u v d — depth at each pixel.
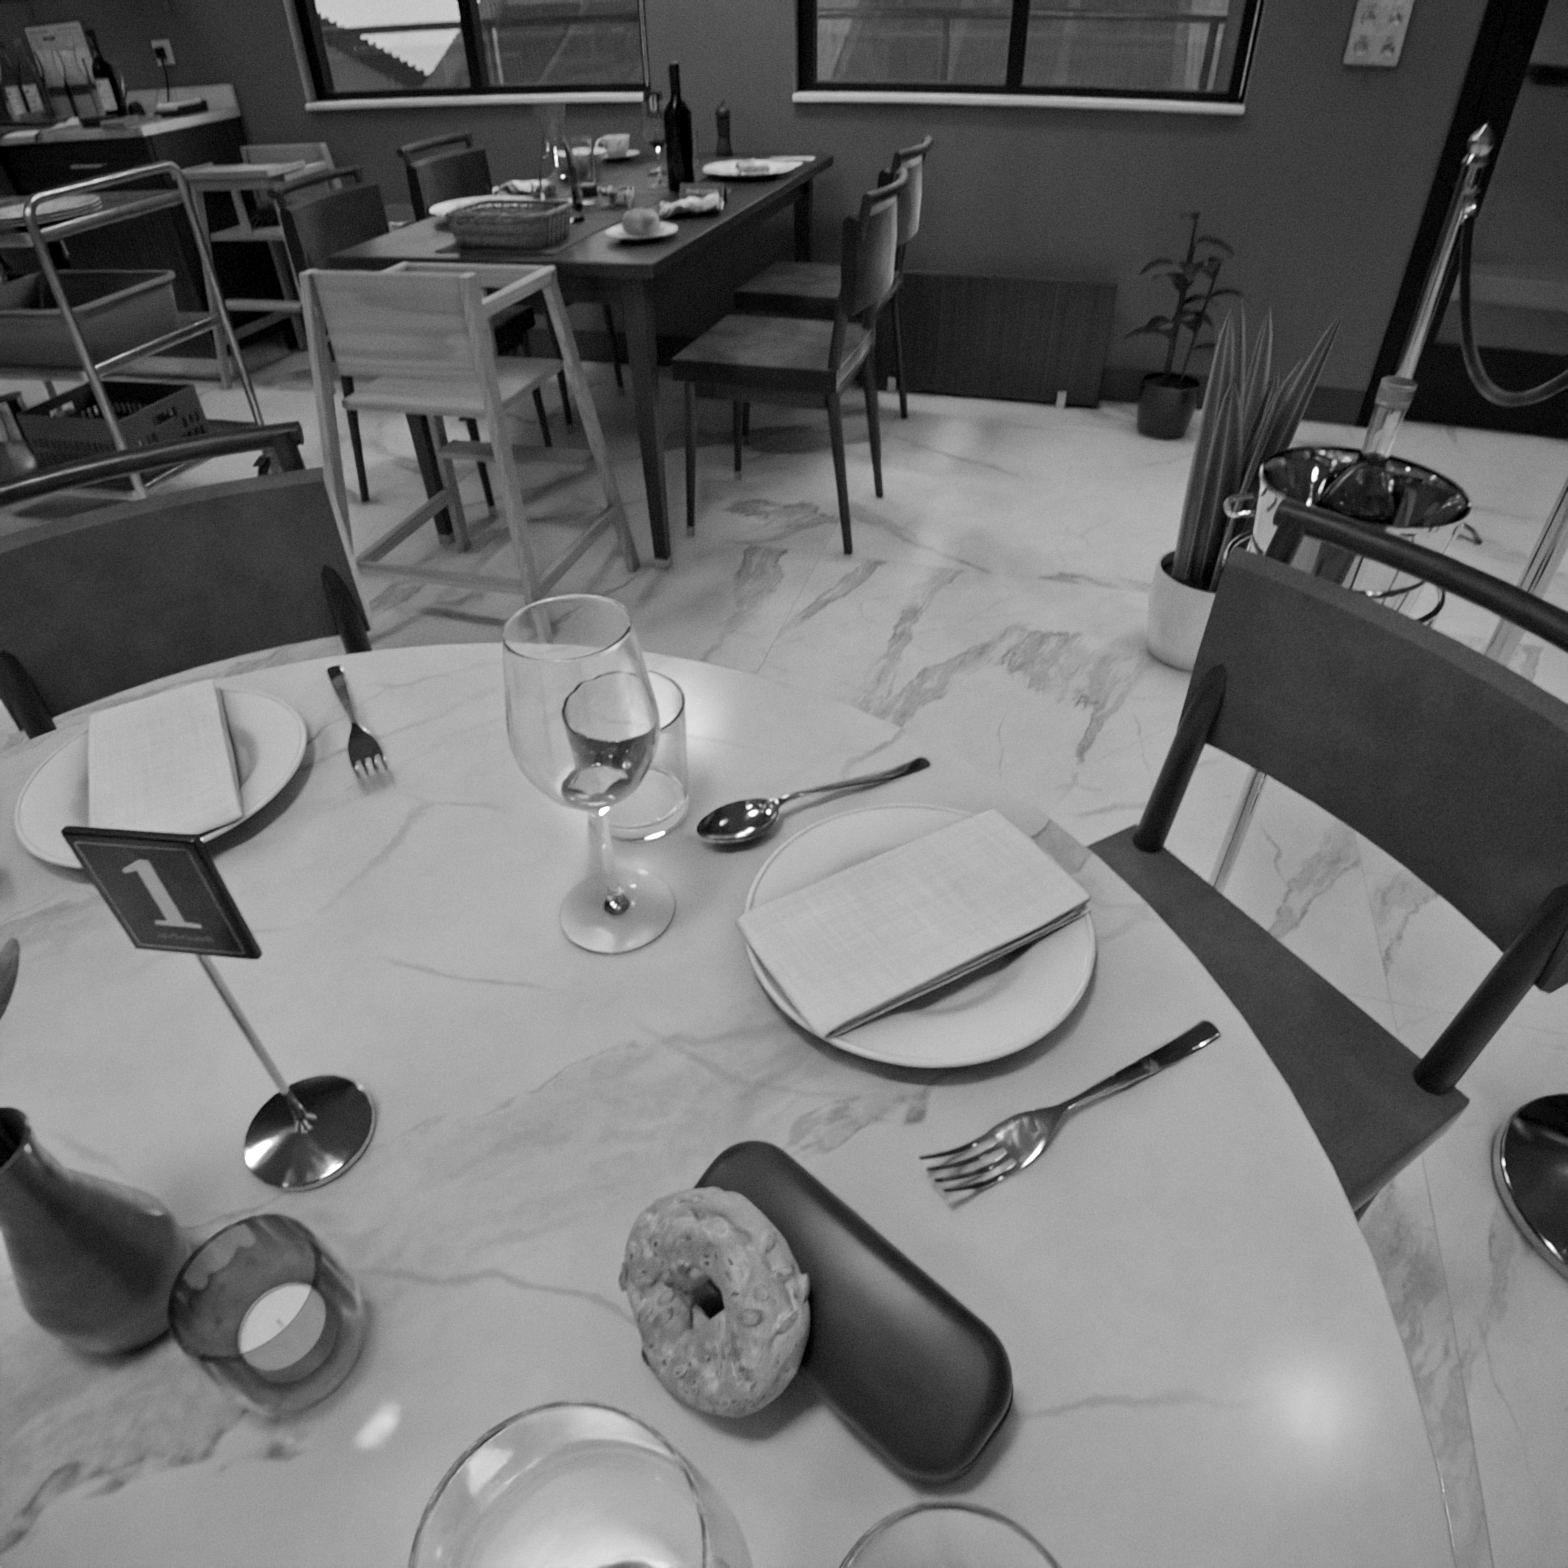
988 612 2.362
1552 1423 1.024
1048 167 3.063
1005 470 3.006
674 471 3.043
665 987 0.585
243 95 3.583
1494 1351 1.086
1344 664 0.833
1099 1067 0.537
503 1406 0.413
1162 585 2.085
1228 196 2.973
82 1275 0.390
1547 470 3.004
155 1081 0.539
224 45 3.480
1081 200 3.096
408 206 3.601
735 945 0.609
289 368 3.990
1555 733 0.692
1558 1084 1.350
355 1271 0.458
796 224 3.221
